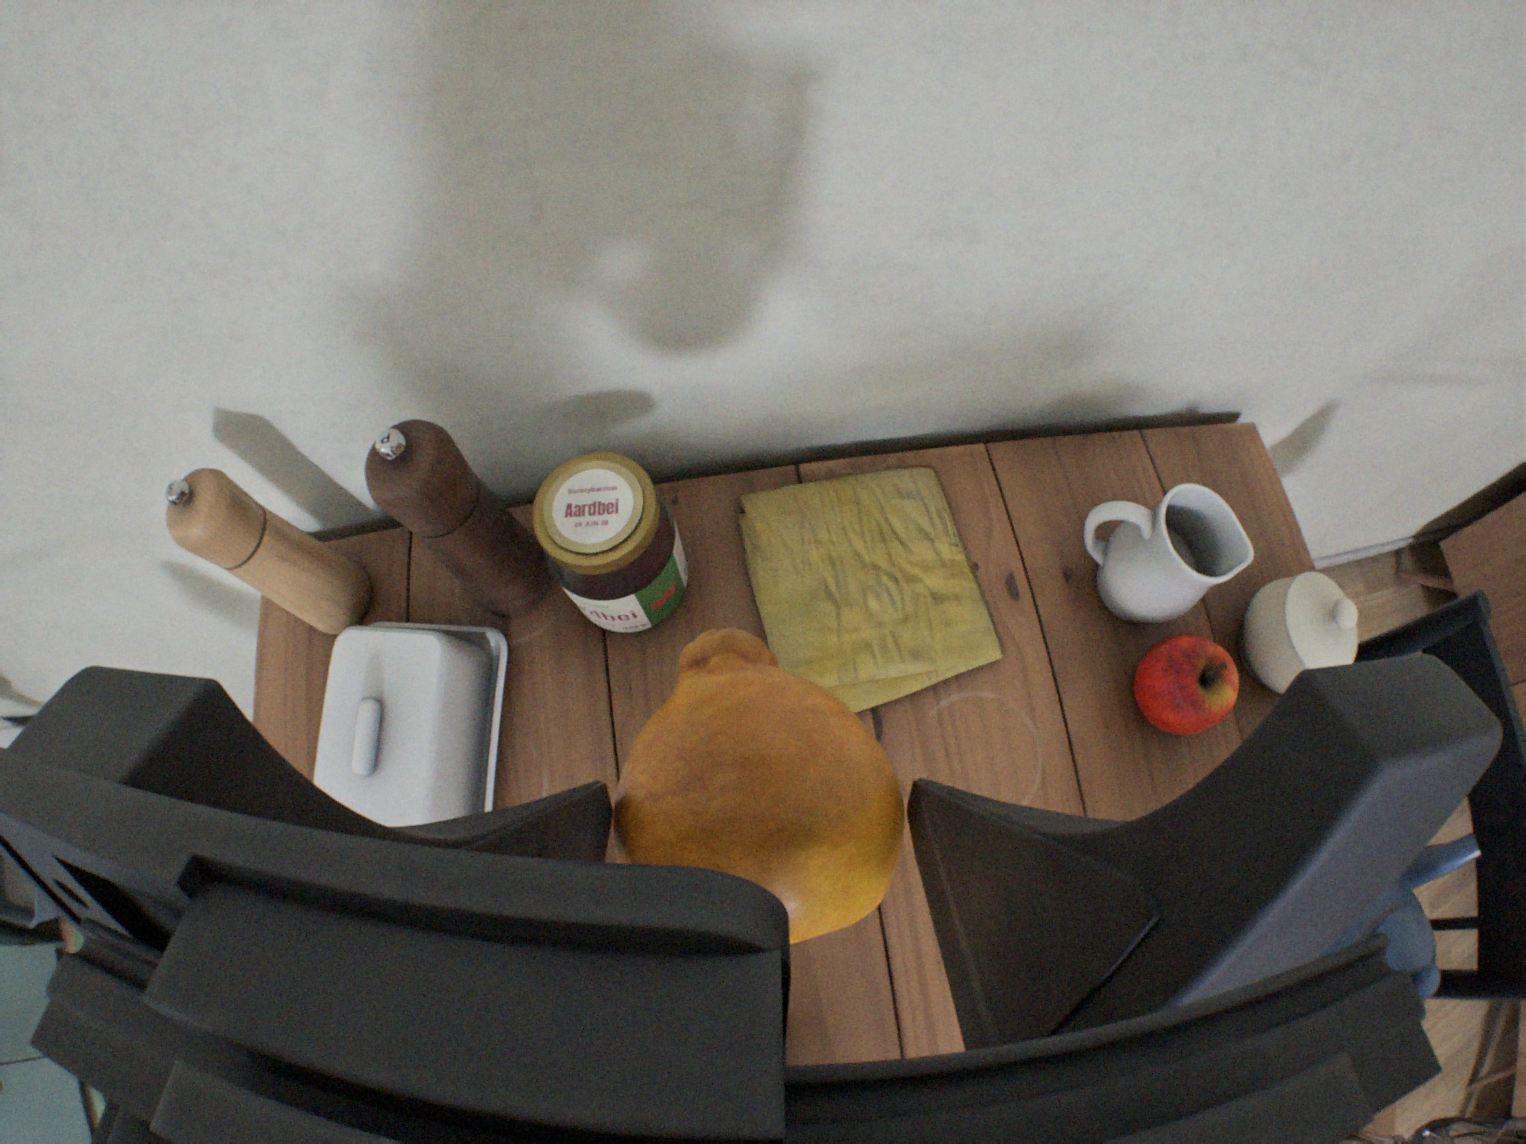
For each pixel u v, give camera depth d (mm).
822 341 358
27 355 202
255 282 231
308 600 360
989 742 385
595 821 129
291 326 263
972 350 381
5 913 805
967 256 304
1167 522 392
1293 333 377
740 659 156
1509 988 228
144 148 148
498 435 391
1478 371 430
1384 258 290
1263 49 172
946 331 361
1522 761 273
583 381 358
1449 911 893
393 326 285
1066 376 417
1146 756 378
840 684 389
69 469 293
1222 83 194
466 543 320
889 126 227
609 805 142
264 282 233
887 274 312
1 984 634
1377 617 1172
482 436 388
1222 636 406
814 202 263
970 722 390
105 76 114
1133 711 389
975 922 97
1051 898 72
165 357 249
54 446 269
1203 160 238
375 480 266
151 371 253
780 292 316
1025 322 359
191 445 319
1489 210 224
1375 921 223
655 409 396
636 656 407
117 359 235
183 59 126
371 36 150
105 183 151
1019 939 80
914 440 478
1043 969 71
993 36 186
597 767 383
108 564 416
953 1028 323
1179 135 225
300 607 361
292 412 322
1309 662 329
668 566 352
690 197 252
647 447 435
